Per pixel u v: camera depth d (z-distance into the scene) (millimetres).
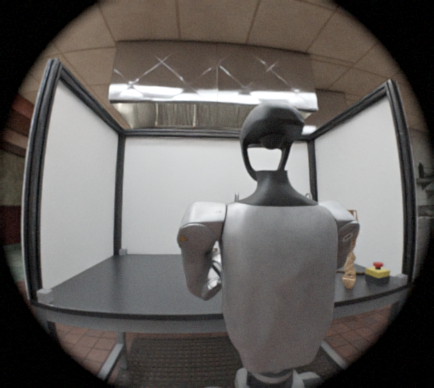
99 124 1001
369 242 861
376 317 1586
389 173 756
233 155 1341
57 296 562
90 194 932
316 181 1328
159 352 1323
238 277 287
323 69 1954
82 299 570
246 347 280
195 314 530
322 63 1862
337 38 1502
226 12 1344
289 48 1697
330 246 302
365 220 894
